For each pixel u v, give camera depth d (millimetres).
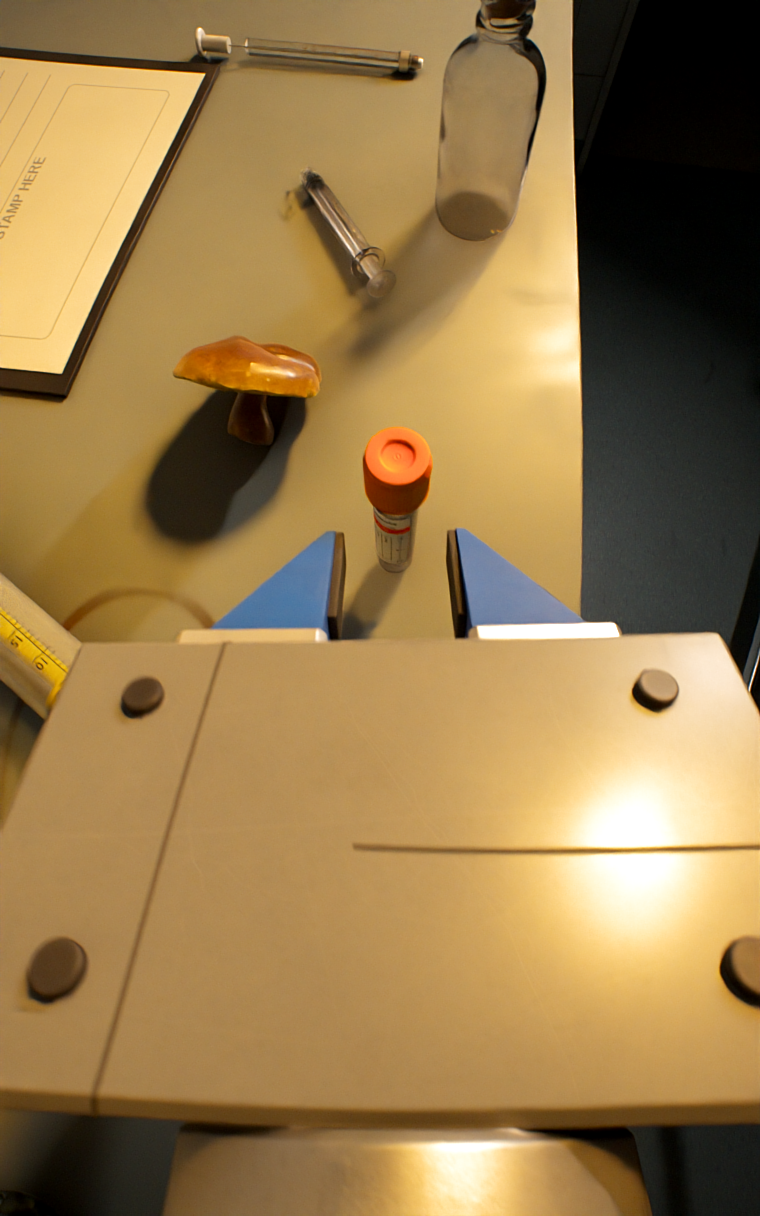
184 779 72
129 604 213
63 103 282
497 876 62
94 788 71
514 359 235
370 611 210
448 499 220
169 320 245
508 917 59
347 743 76
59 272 251
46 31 303
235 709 80
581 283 1326
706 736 73
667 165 1426
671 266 1339
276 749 75
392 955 57
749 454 1205
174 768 73
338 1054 50
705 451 1208
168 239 258
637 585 1137
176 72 286
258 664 86
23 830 67
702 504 1177
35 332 242
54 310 245
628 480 1194
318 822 68
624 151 1445
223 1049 51
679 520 1169
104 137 274
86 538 220
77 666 87
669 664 82
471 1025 52
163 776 73
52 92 285
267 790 71
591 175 1422
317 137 273
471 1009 53
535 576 212
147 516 222
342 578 137
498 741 75
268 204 262
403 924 59
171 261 254
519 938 57
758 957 52
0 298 248
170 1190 52
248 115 279
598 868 62
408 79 284
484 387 232
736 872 60
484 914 59
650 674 79
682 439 1216
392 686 82
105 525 221
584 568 1148
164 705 81
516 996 53
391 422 229
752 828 64
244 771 73
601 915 58
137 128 275
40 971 54
